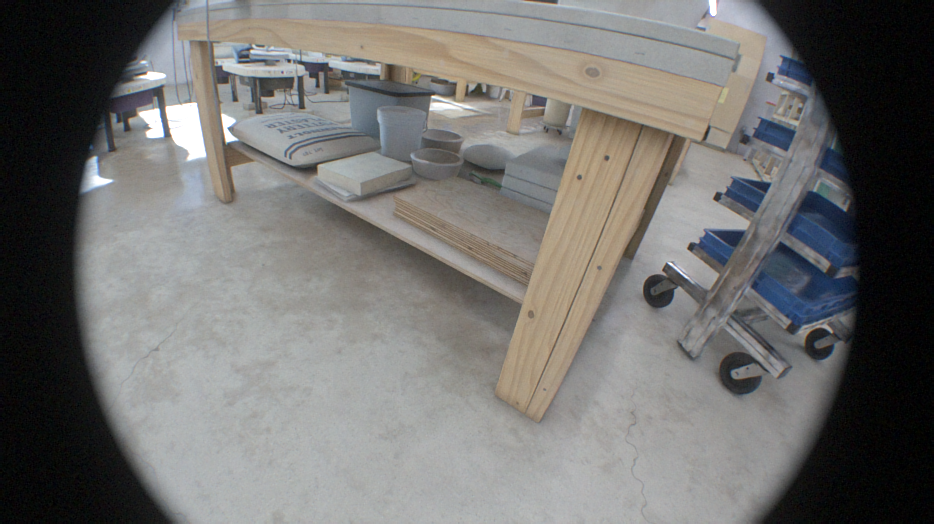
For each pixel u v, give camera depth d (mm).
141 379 706
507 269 858
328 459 659
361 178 1074
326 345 901
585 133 490
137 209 1308
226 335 868
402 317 1032
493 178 1467
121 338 782
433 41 528
